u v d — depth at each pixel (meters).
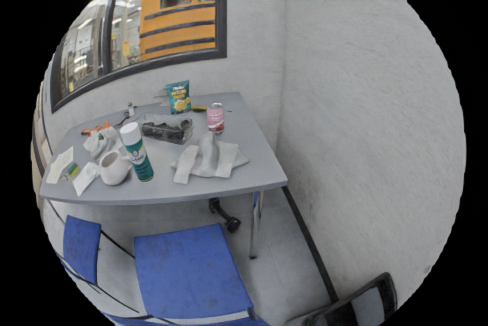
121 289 0.649
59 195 0.388
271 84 1.217
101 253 0.833
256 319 0.263
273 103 1.307
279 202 1.395
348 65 0.562
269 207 1.358
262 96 1.258
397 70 0.338
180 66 1.006
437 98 0.202
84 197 0.431
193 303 0.435
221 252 0.628
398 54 0.306
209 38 2.724
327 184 0.847
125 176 0.517
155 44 2.521
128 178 0.536
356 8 0.380
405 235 0.338
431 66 0.181
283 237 1.147
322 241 0.901
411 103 0.319
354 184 0.642
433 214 0.225
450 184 0.163
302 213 1.159
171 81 1.046
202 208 1.337
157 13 2.127
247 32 0.969
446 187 0.183
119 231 1.057
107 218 1.123
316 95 0.841
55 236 0.586
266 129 1.424
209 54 0.987
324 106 0.792
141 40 2.383
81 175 0.513
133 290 0.687
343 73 0.606
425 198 0.278
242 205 1.373
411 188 0.346
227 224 1.128
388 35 0.309
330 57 0.656
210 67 1.060
